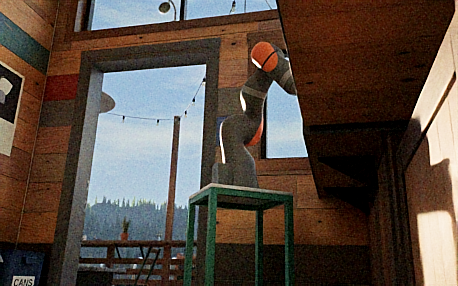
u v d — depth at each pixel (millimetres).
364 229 2581
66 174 3182
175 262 6613
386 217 1505
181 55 3286
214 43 3226
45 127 3365
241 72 3105
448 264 815
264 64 2176
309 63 1112
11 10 3178
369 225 2364
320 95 1296
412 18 919
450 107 748
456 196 737
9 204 3062
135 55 3372
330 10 898
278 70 2154
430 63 1099
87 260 6968
